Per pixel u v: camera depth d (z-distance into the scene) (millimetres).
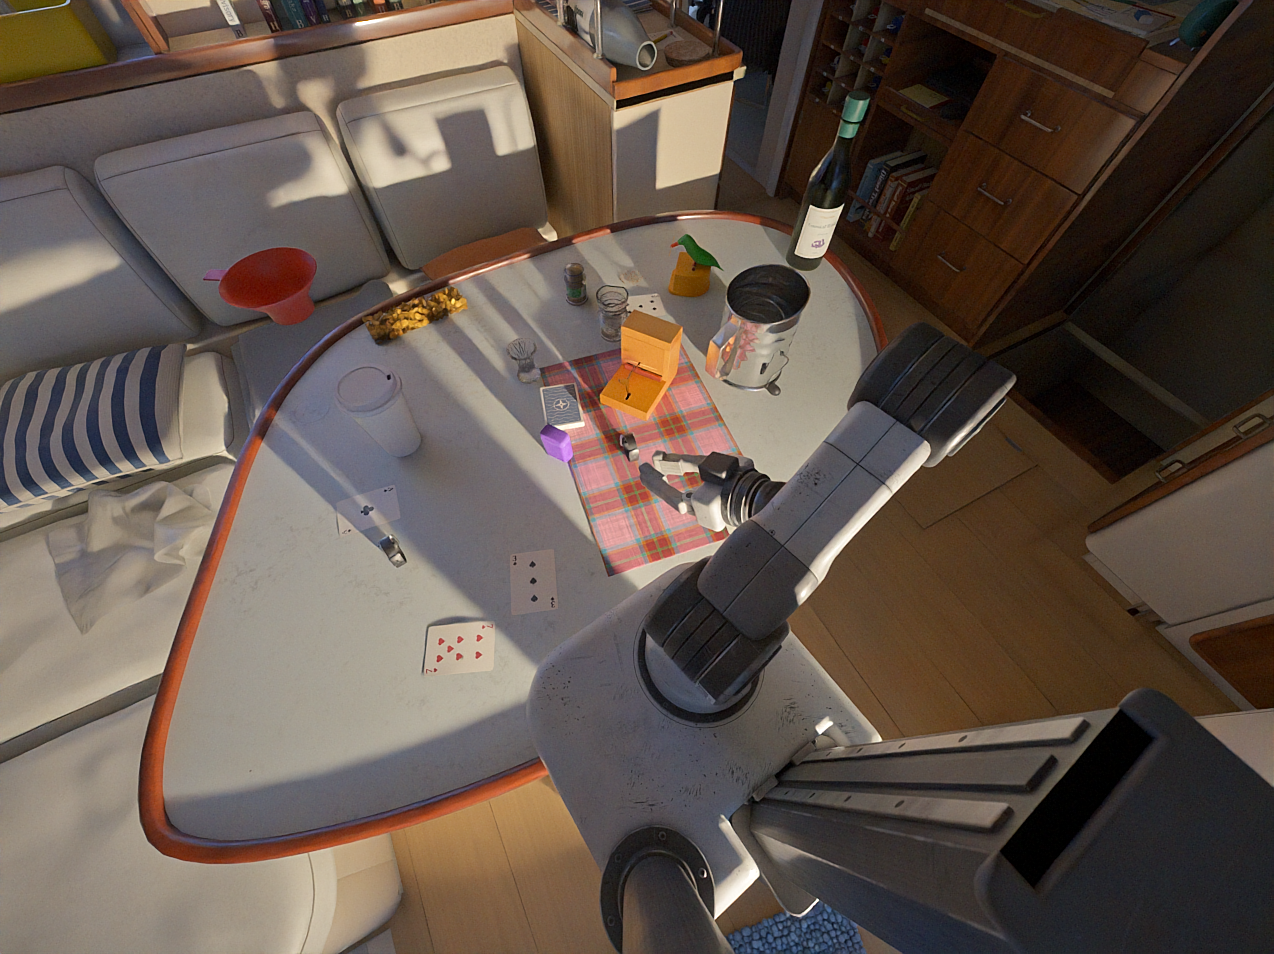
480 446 824
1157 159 1377
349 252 1332
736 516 543
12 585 988
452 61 1266
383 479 793
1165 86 1171
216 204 1137
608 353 927
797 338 946
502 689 634
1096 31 1227
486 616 681
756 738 446
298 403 872
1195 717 821
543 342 944
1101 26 1216
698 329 960
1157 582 1277
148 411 1092
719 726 451
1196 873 145
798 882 367
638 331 802
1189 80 1144
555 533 743
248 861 539
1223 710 1260
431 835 1138
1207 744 161
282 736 608
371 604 690
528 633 669
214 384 1268
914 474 1618
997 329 1828
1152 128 1233
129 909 738
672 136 1114
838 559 1471
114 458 1044
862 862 230
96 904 739
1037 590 1420
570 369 908
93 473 1044
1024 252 1553
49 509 1100
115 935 722
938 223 1754
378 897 988
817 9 1831
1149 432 2705
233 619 681
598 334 954
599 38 961
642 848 400
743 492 533
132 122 1088
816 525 326
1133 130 1246
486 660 651
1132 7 1277
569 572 712
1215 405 2426
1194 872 145
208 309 1277
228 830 560
